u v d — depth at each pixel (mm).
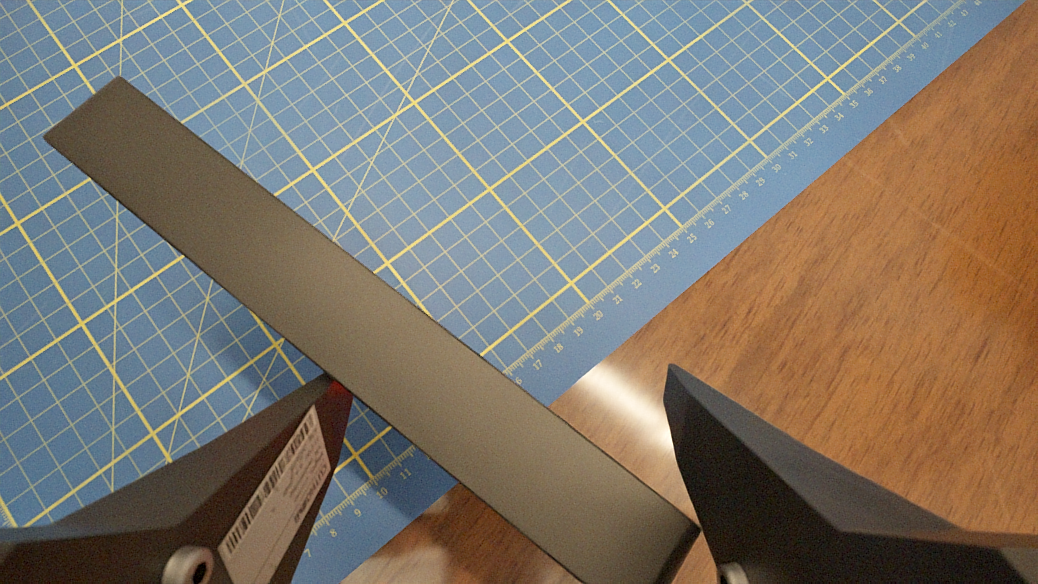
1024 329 216
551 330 205
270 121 223
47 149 216
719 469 99
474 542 188
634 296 210
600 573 98
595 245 215
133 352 197
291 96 226
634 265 213
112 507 73
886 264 221
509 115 228
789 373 207
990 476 201
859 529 70
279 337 200
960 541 55
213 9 236
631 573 98
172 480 79
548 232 216
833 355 210
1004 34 254
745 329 211
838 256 221
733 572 93
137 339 198
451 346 108
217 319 201
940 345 213
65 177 213
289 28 235
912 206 228
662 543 100
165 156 116
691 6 247
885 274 220
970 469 201
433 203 217
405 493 188
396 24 238
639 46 240
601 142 227
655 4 246
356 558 182
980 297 219
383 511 187
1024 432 205
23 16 231
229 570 81
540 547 98
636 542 99
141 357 196
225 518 80
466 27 239
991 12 254
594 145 226
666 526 101
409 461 191
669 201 221
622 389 203
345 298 110
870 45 246
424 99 229
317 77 229
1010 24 255
